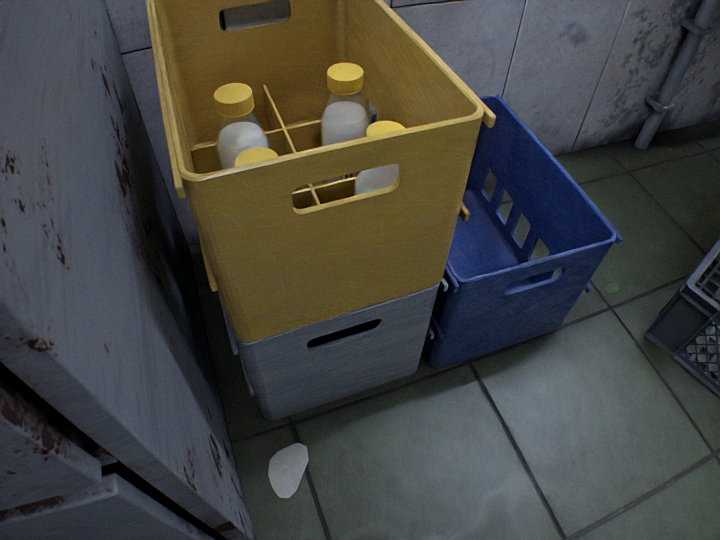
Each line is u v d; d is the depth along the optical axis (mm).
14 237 175
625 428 717
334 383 688
